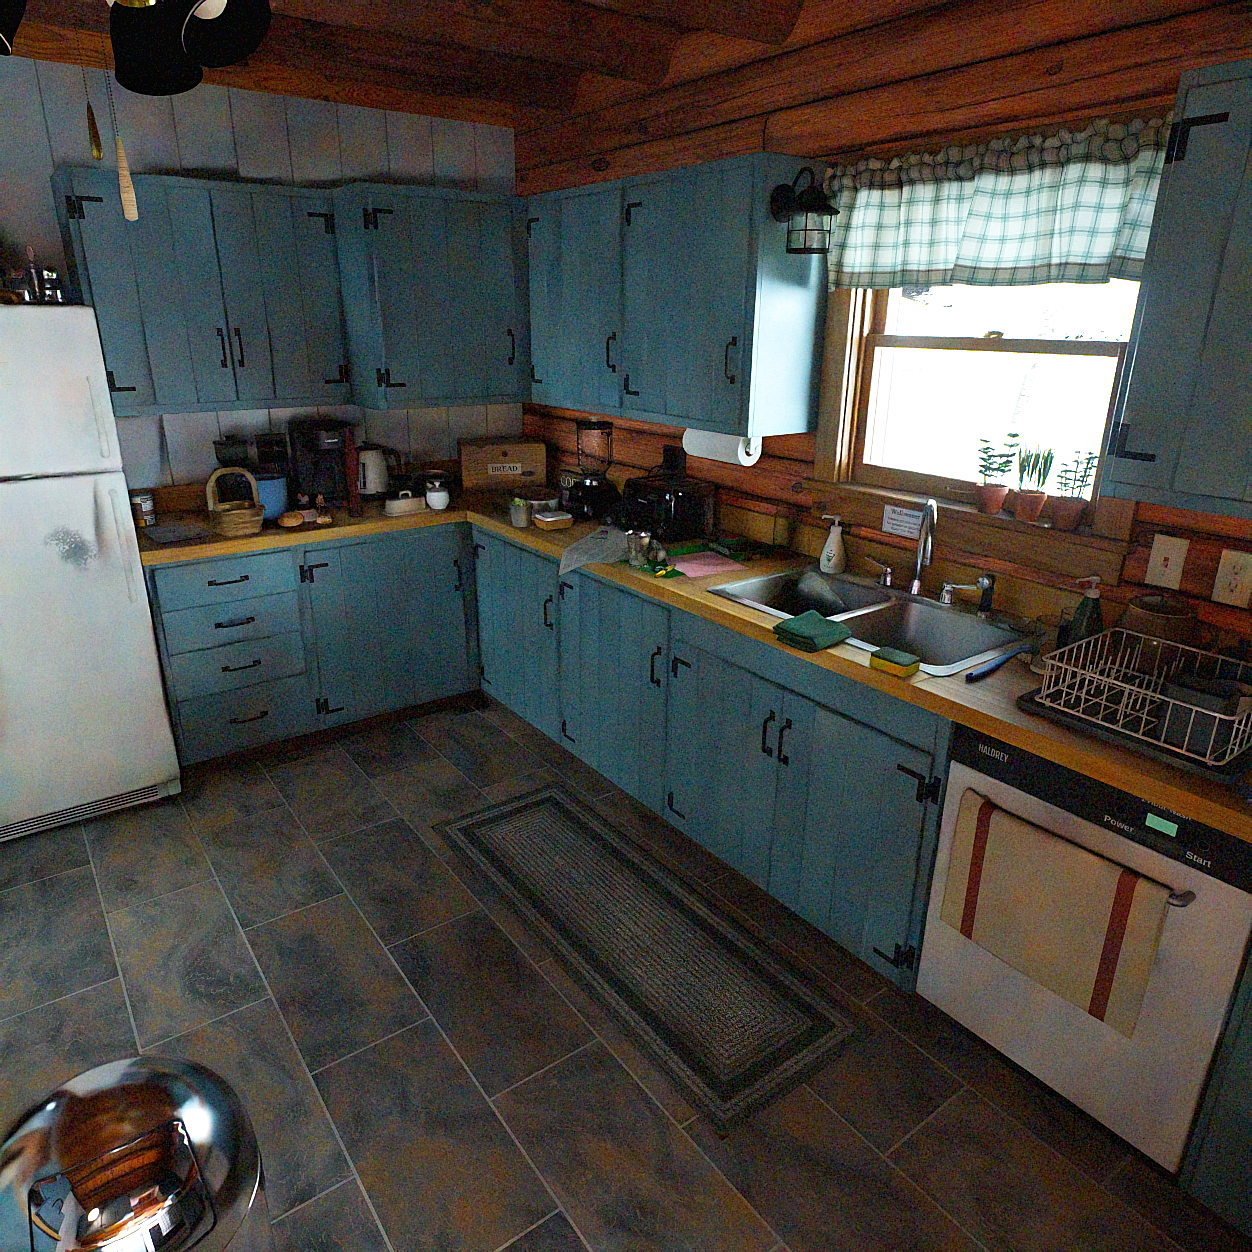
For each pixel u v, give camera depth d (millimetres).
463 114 3701
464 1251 1631
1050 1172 1792
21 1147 1109
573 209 3057
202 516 3357
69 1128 1114
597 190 2961
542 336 3377
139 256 2877
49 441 2541
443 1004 2213
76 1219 1054
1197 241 1567
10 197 2894
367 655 3448
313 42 2857
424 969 2330
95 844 2861
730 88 2809
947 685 1881
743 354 2546
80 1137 1105
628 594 2742
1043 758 1715
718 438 2851
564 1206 1715
